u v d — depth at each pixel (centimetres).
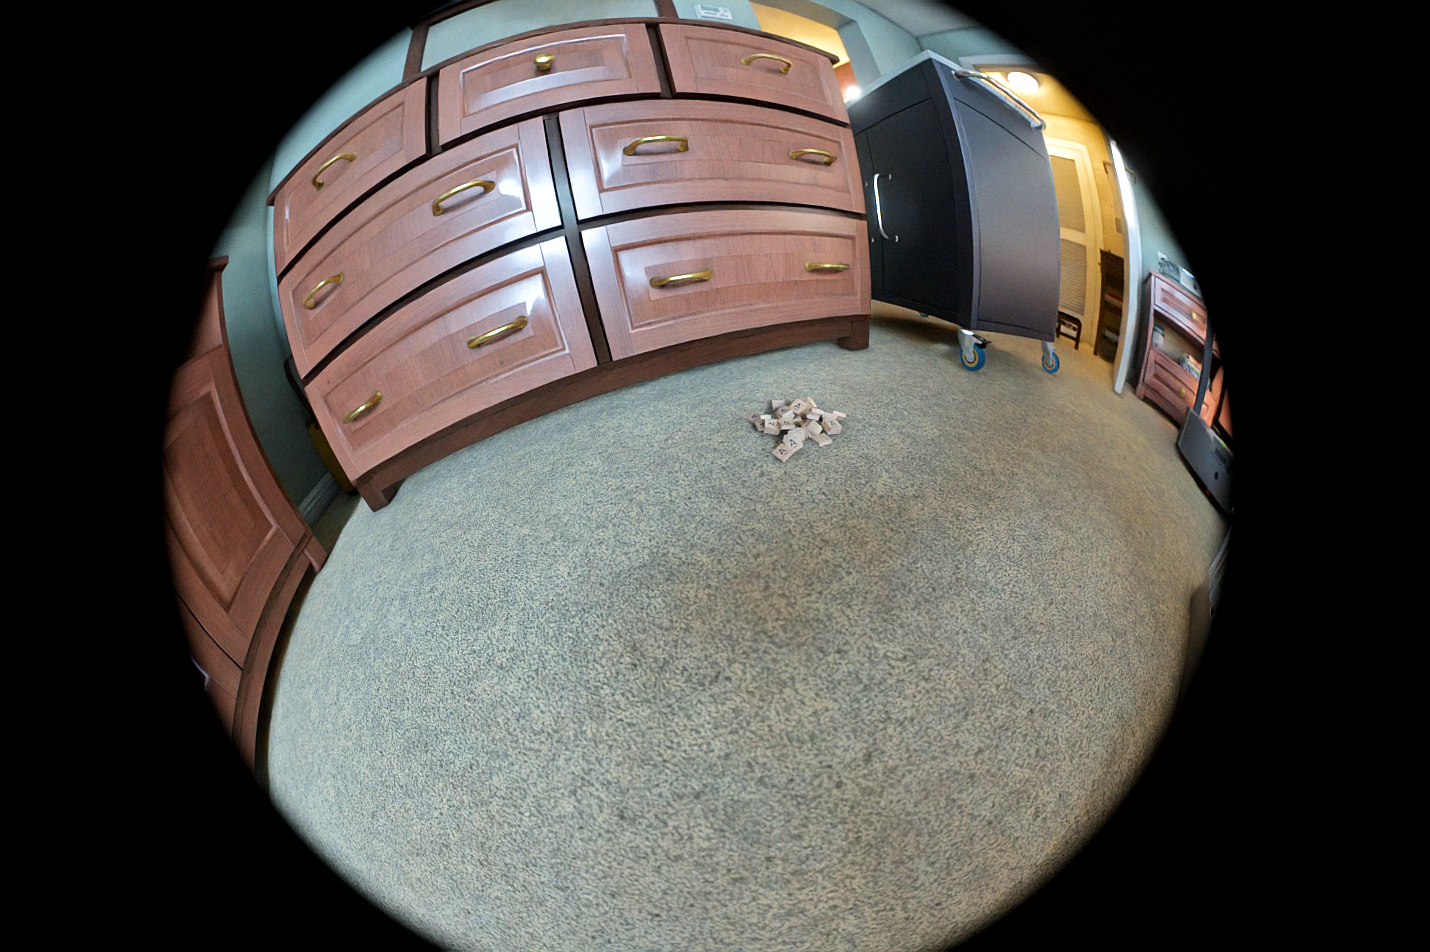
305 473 48.7
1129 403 29.9
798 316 55.8
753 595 22.6
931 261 51.1
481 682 17.9
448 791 9.4
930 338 76.2
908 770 9.7
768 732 14.3
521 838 8.0
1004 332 46.8
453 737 13.5
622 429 49.5
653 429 47.6
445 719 14.6
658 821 10.2
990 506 23.4
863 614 19.3
